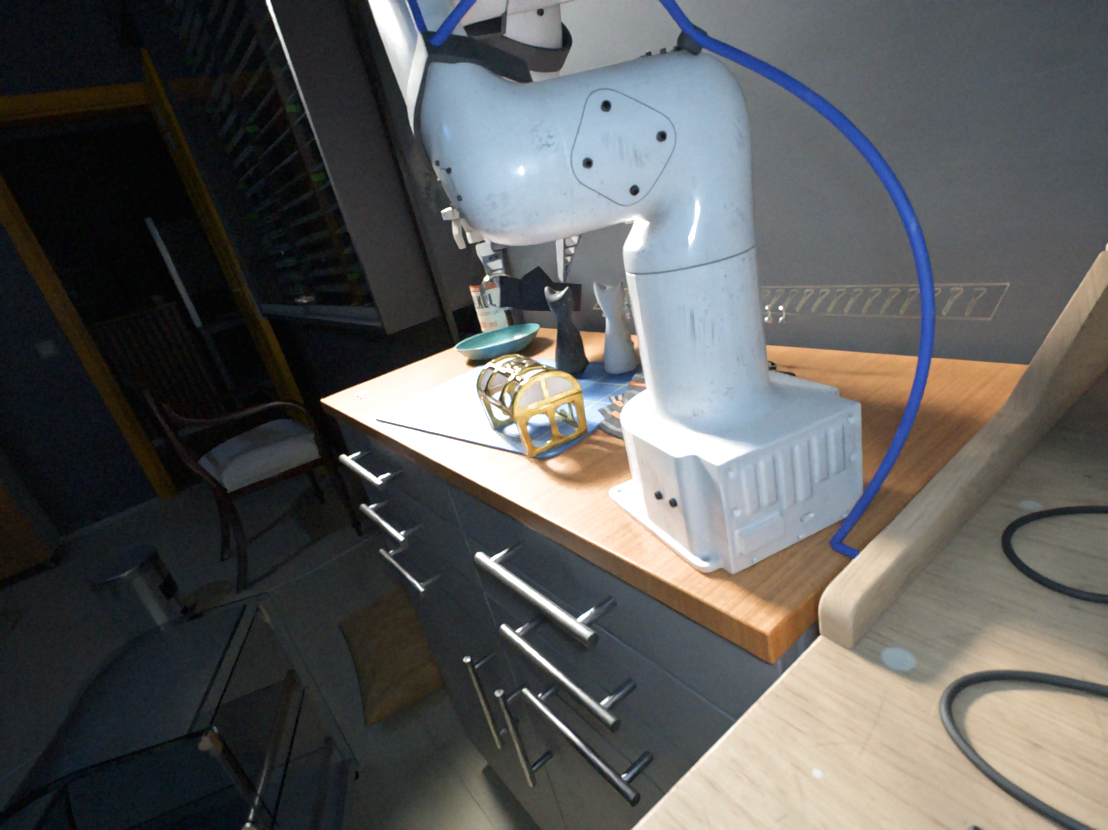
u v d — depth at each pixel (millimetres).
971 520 314
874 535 353
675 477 347
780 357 657
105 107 2983
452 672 1114
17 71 2747
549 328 1107
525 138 283
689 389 359
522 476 536
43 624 2392
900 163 537
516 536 558
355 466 829
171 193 5864
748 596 330
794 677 251
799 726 230
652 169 303
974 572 281
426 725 1452
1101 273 398
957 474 309
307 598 2105
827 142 579
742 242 329
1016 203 483
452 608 893
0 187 2786
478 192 294
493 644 790
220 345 6365
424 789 1291
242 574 2244
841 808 200
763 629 305
